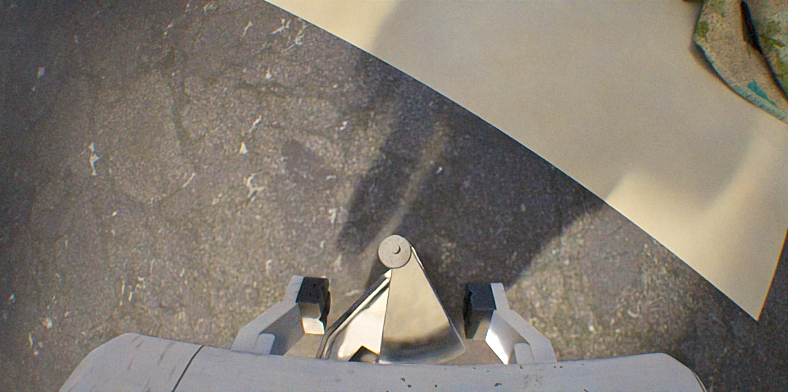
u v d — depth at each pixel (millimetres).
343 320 134
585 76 180
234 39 203
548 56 184
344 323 133
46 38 229
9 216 187
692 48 181
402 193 170
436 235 164
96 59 213
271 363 97
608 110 174
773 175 158
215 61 199
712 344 141
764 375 133
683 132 168
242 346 109
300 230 169
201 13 212
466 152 173
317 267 164
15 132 205
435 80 184
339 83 188
